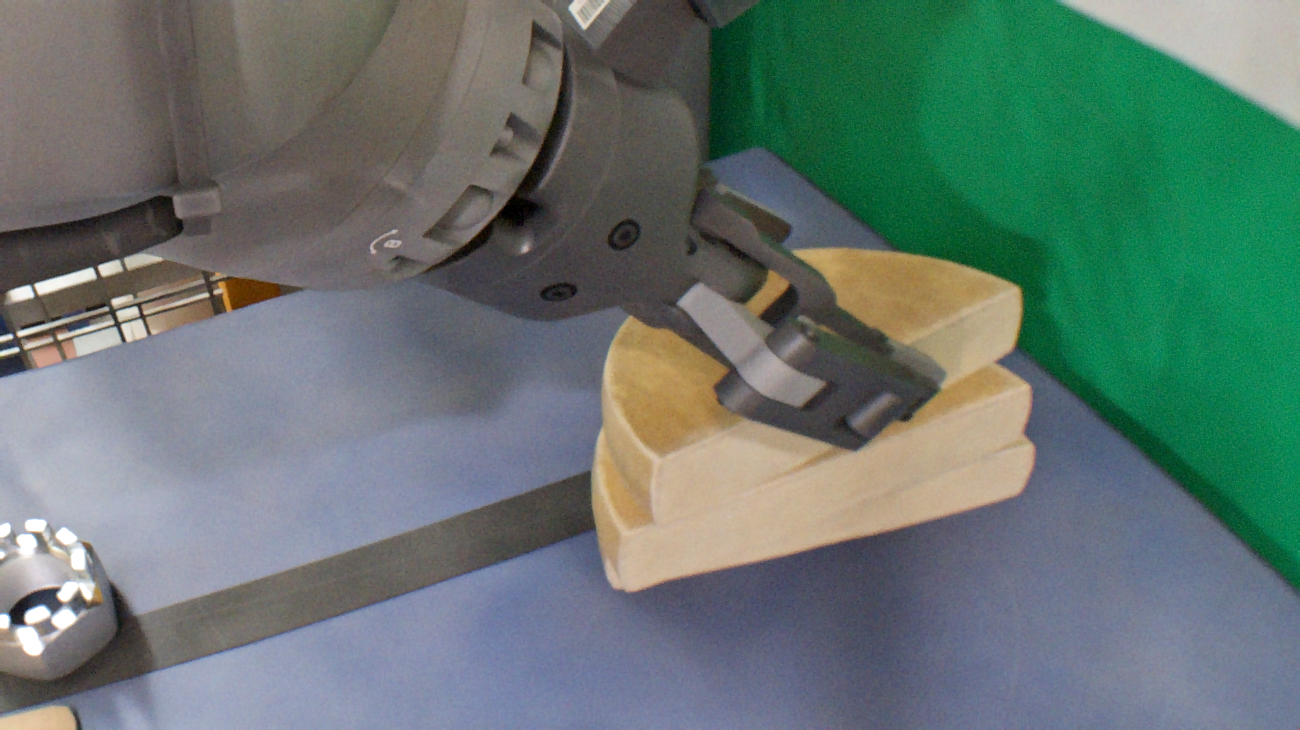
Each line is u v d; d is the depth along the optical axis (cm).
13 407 49.2
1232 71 30.2
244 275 24.4
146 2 14.1
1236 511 33.6
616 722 32.1
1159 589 30.6
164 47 13.8
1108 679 28.8
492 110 22.1
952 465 33.5
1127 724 27.5
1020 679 29.7
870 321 33.0
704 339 29.6
